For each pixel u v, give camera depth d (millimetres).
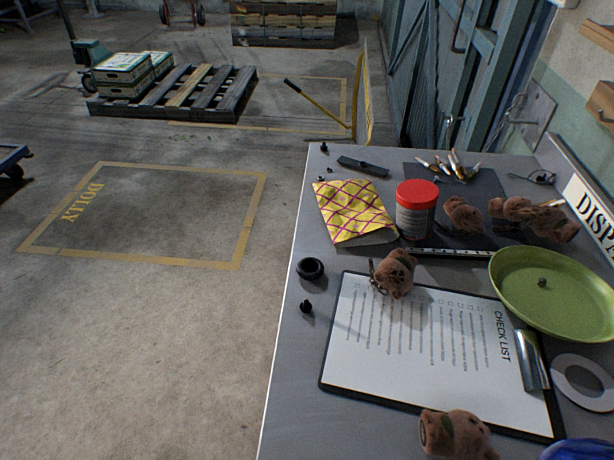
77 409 1362
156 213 2188
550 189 889
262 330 1616
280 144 2801
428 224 721
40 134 2868
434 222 773
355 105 2646
